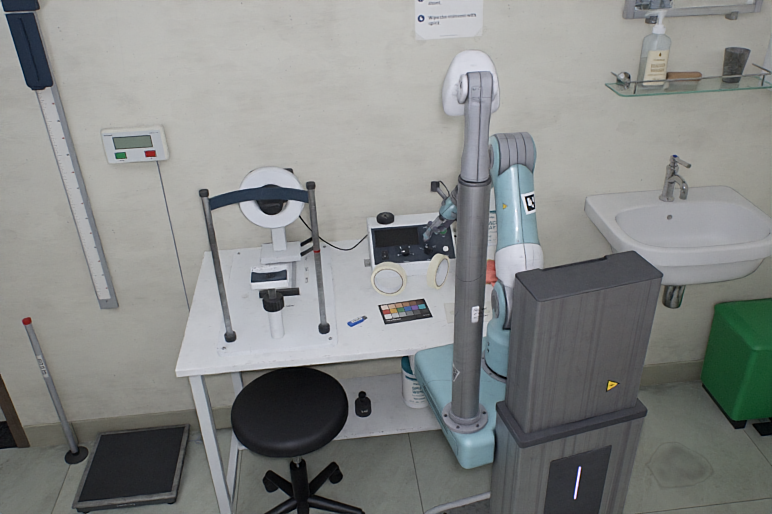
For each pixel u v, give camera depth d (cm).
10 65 178.2
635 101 203.7
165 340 228.0
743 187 223.5
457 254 111.3
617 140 209.5
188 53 181.9
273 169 179.6
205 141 194.7
